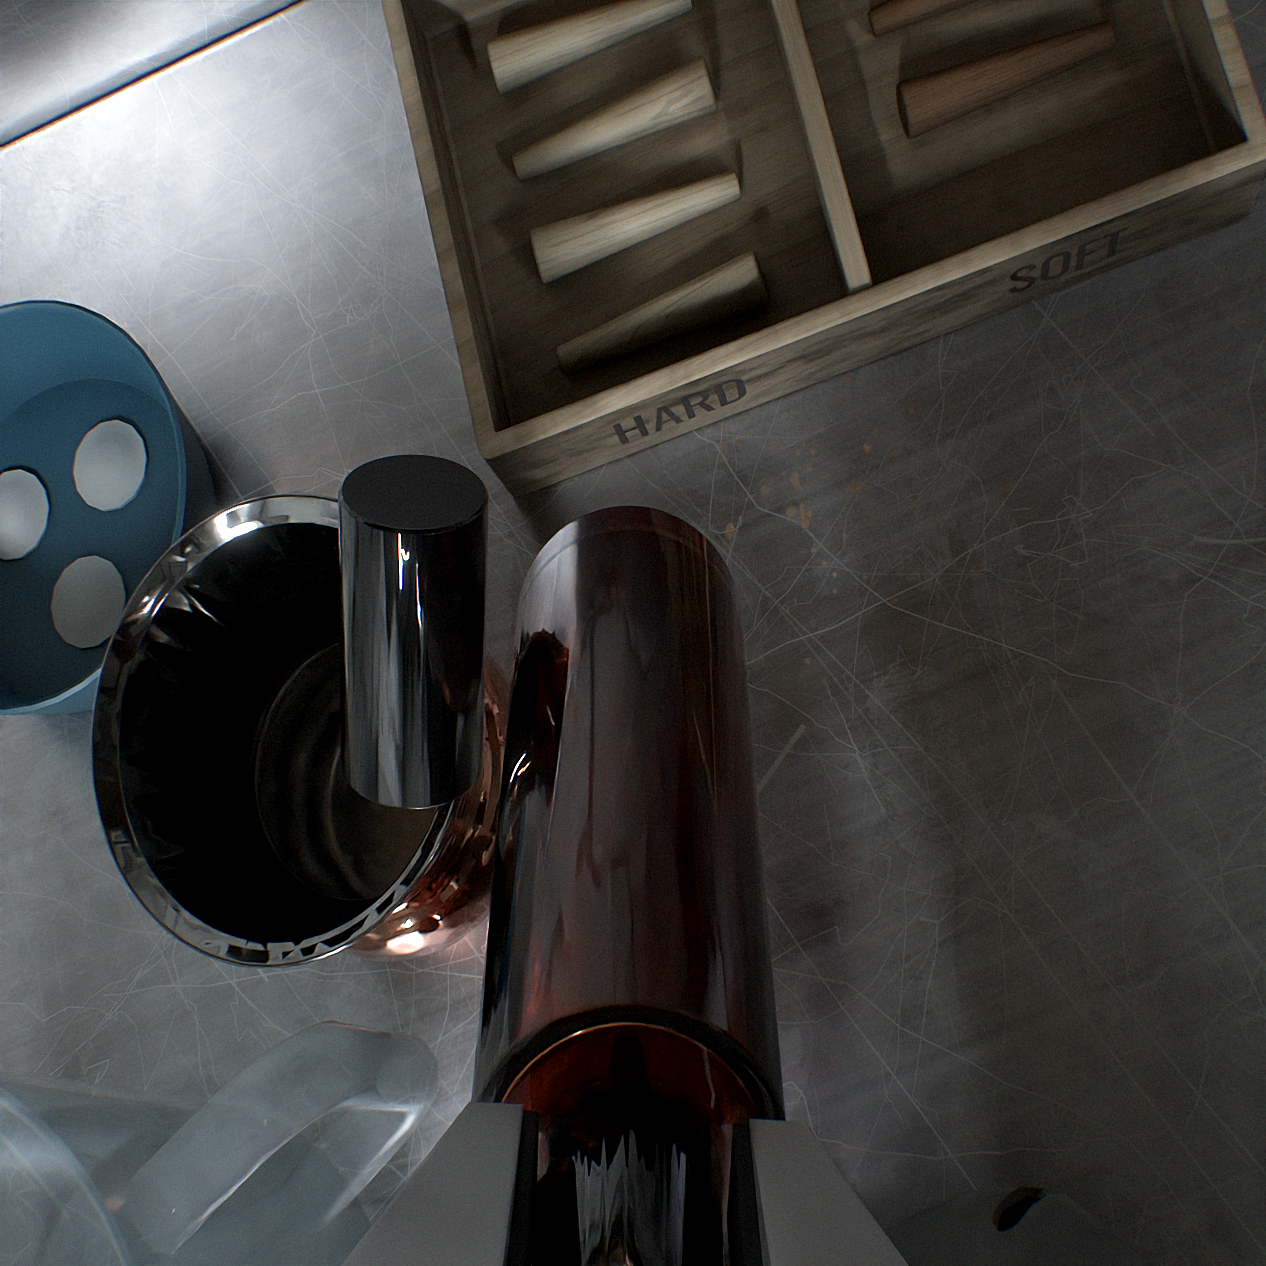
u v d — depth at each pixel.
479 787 0.399
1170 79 0.443
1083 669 0.426
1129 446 0.433
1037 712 0.426
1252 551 0.424
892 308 0.421
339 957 0.446
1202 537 0.426
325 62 0.492
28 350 0.470
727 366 0.422
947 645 0.433
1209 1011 0.407
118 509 0.474
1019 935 0.418
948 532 0.438
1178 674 0.422
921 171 0.450
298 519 0.361
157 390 0.464
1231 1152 0.401
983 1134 0.411
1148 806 0.418
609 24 0.464
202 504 0.455
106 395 0.481
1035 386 0.440
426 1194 0.189
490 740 0.403
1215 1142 0.402
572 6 0.476
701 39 0.467
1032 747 0.425
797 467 0.447
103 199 0.497
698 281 0.445
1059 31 0.450
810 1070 0.421
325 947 0.342
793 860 0.430
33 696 0.469
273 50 0.495
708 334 0.452
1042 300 0.444
